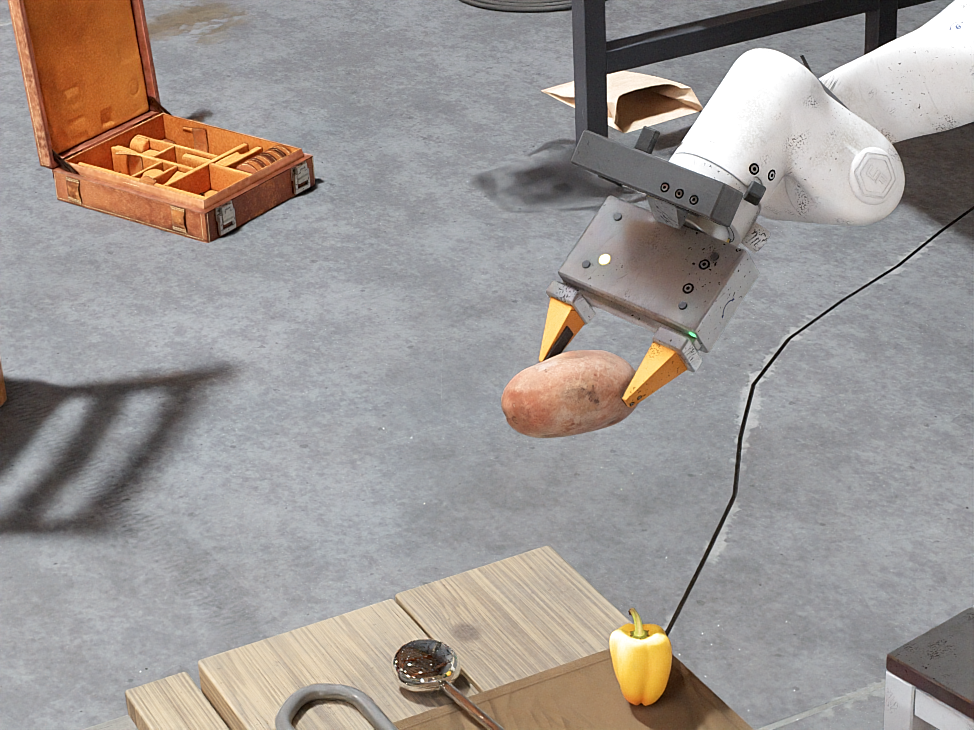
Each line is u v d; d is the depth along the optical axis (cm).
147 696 177.4
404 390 374.3
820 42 501.4
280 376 380.2
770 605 317.1
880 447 352.3
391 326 394.0
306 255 419.7
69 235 431.7
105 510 346.1
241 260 419.0
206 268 416.8
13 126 479.7
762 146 171.2
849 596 318.2
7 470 357.6
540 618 180.8
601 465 351.2
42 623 320.8
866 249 411.9
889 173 174.7
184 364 385.3
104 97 453.5
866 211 174.8
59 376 383.5
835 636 310.4
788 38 504.3
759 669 304.8
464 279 408.4
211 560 332.9
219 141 455.1
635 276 170.7
